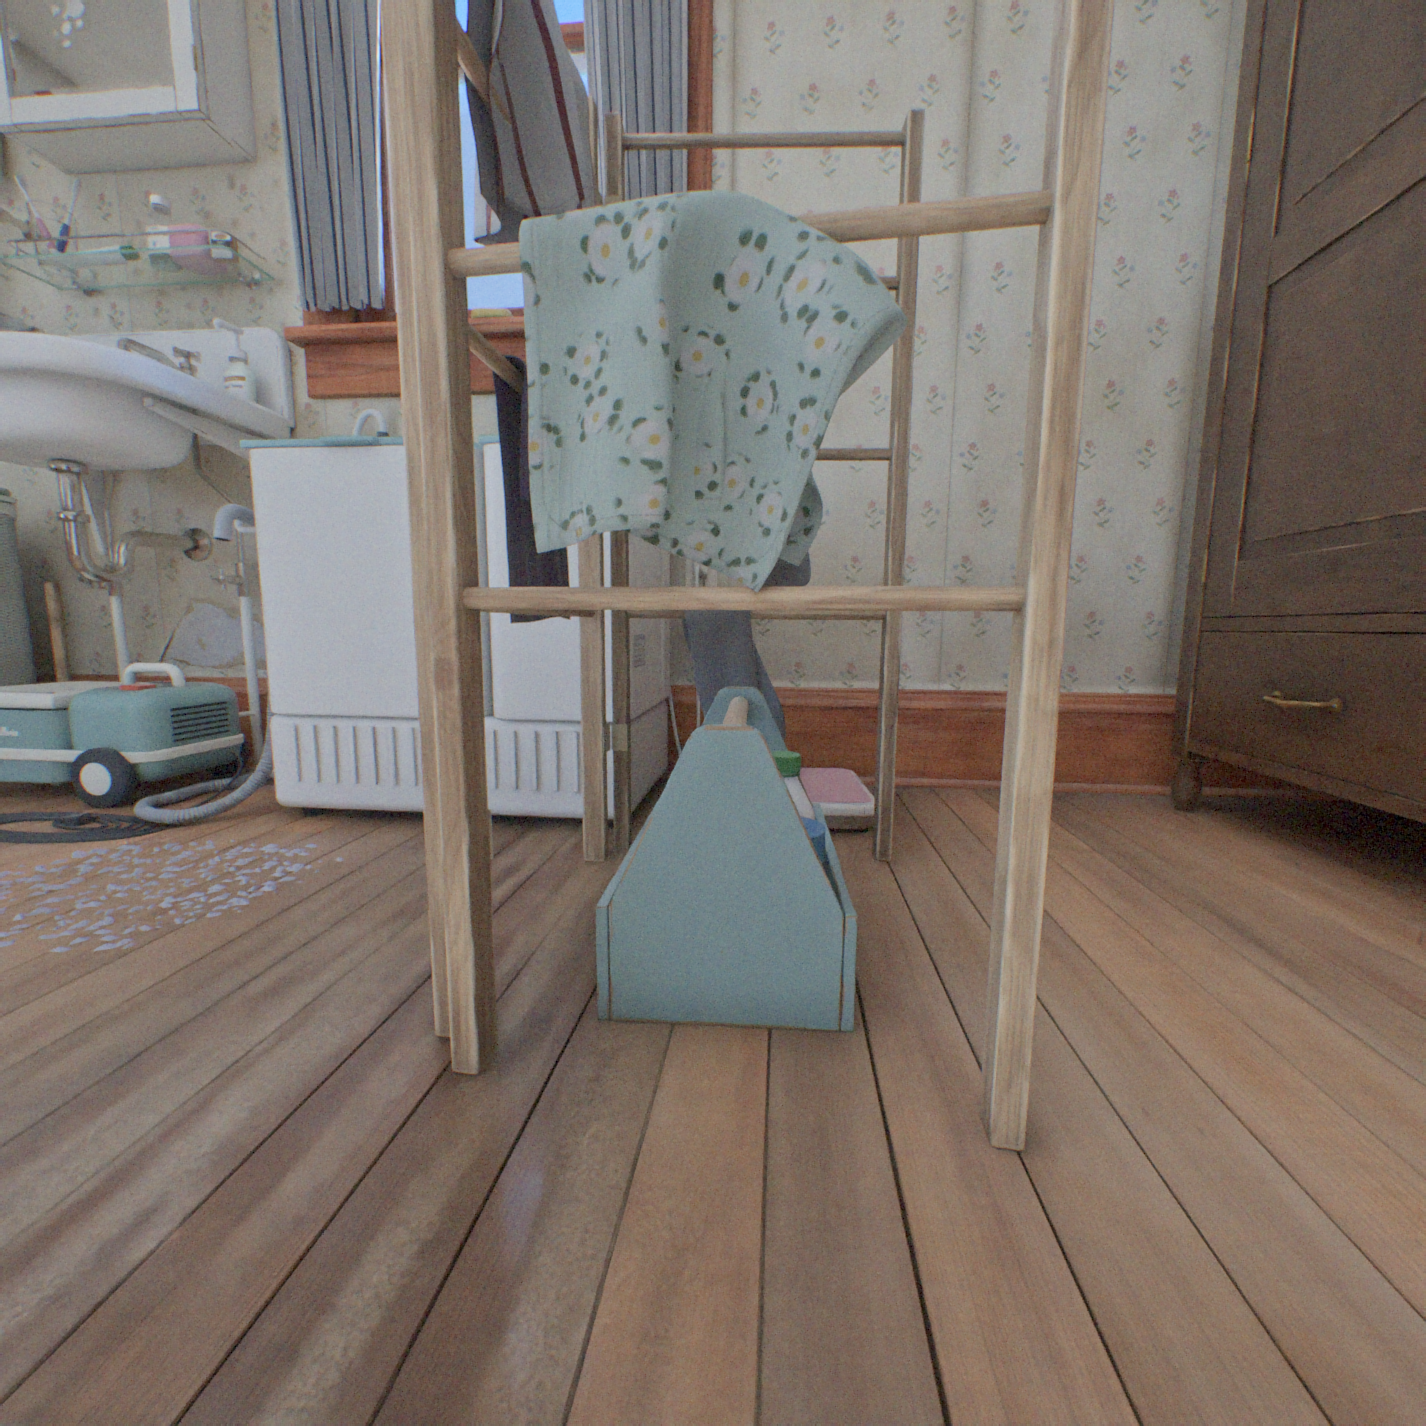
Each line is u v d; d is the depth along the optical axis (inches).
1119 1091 18.03
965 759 52.29
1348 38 33.14
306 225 49.94
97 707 44.52
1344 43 33.38
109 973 23.61
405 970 23.99
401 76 16.53
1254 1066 19.11
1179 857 36.66
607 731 34.86
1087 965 24.78
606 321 14.84
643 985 20.78
